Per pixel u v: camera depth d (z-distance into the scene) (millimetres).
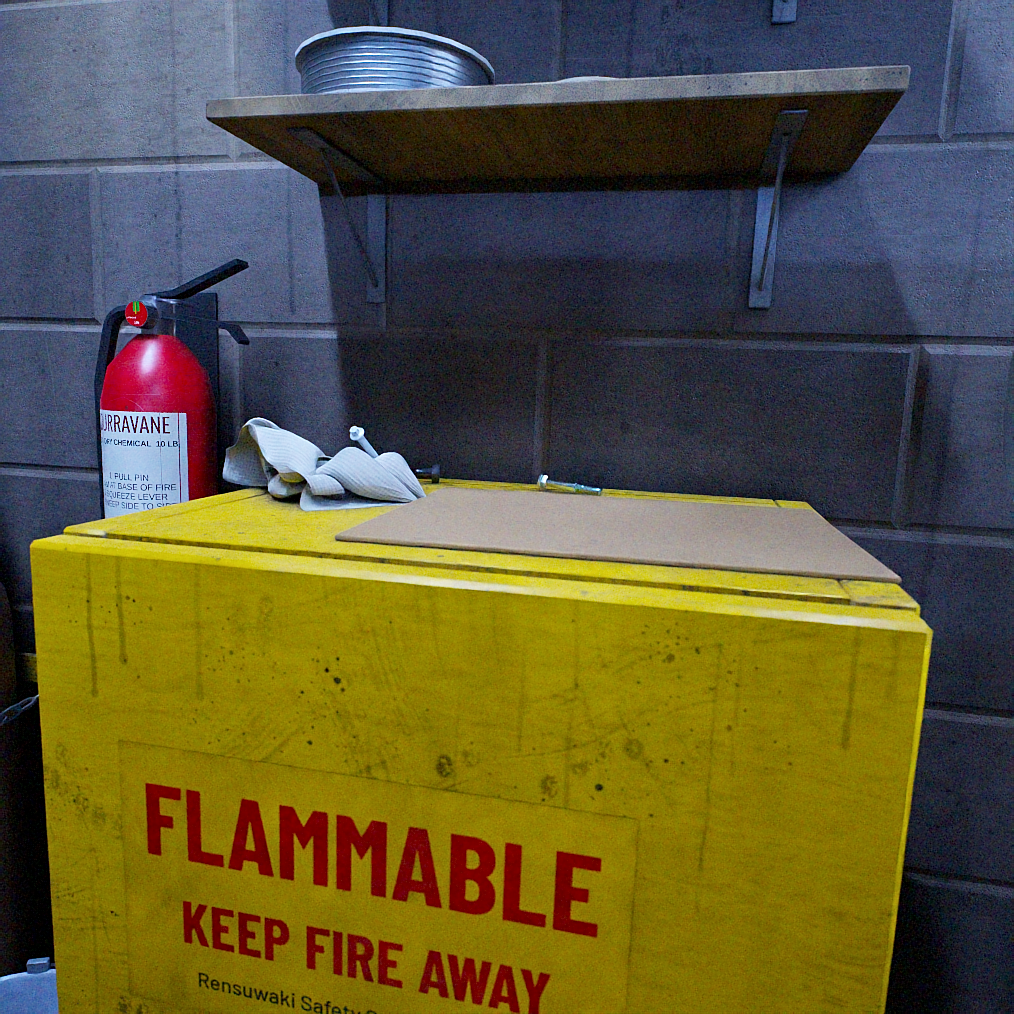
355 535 558
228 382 1019
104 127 1005
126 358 903
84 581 531
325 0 918
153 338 917
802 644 431
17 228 1055
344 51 705
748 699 442
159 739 536
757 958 463
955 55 789
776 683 437
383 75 702
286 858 526
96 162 1017
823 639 428
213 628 513
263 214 974
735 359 875
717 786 453
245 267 912
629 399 908
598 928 483
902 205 816
